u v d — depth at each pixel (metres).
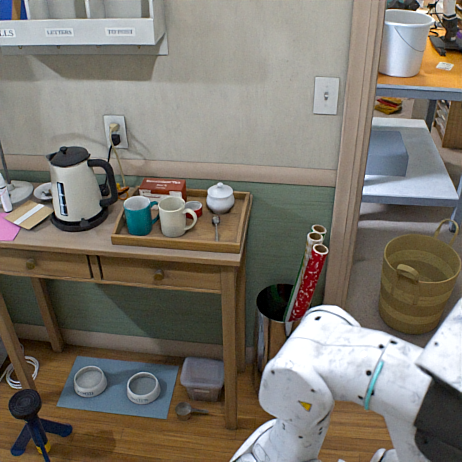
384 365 0.672
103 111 1.720
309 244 1.744
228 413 1.987
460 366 0.553
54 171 1.571
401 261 2.543
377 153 3.039
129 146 1.784
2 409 2.121
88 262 1.651
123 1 1.498
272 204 1.843
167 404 2.144
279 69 1.565
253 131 1.693
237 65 1.575
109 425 2.067
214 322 2.213
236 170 1.775
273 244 1.941
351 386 0.691
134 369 2.290
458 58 2.898
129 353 2.366
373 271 2.784
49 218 1.715
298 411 0.761
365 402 0.685
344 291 2.025
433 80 2.615
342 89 1.574
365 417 2.077
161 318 2.241
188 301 2.162
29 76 1.678
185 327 2.253
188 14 1.504
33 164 1.867
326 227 1.868
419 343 2.379
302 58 1.536
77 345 2.404
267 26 1.495
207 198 1.686
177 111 1.687
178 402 2.155
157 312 2.224
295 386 0.729
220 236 1.609
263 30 1.503
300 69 1.556
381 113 4.360
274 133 1.688
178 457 1.954
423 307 2.292
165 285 1.659
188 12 1.500
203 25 1.517
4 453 1.959
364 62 1.503
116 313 2.262
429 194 2.931
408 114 4.347
